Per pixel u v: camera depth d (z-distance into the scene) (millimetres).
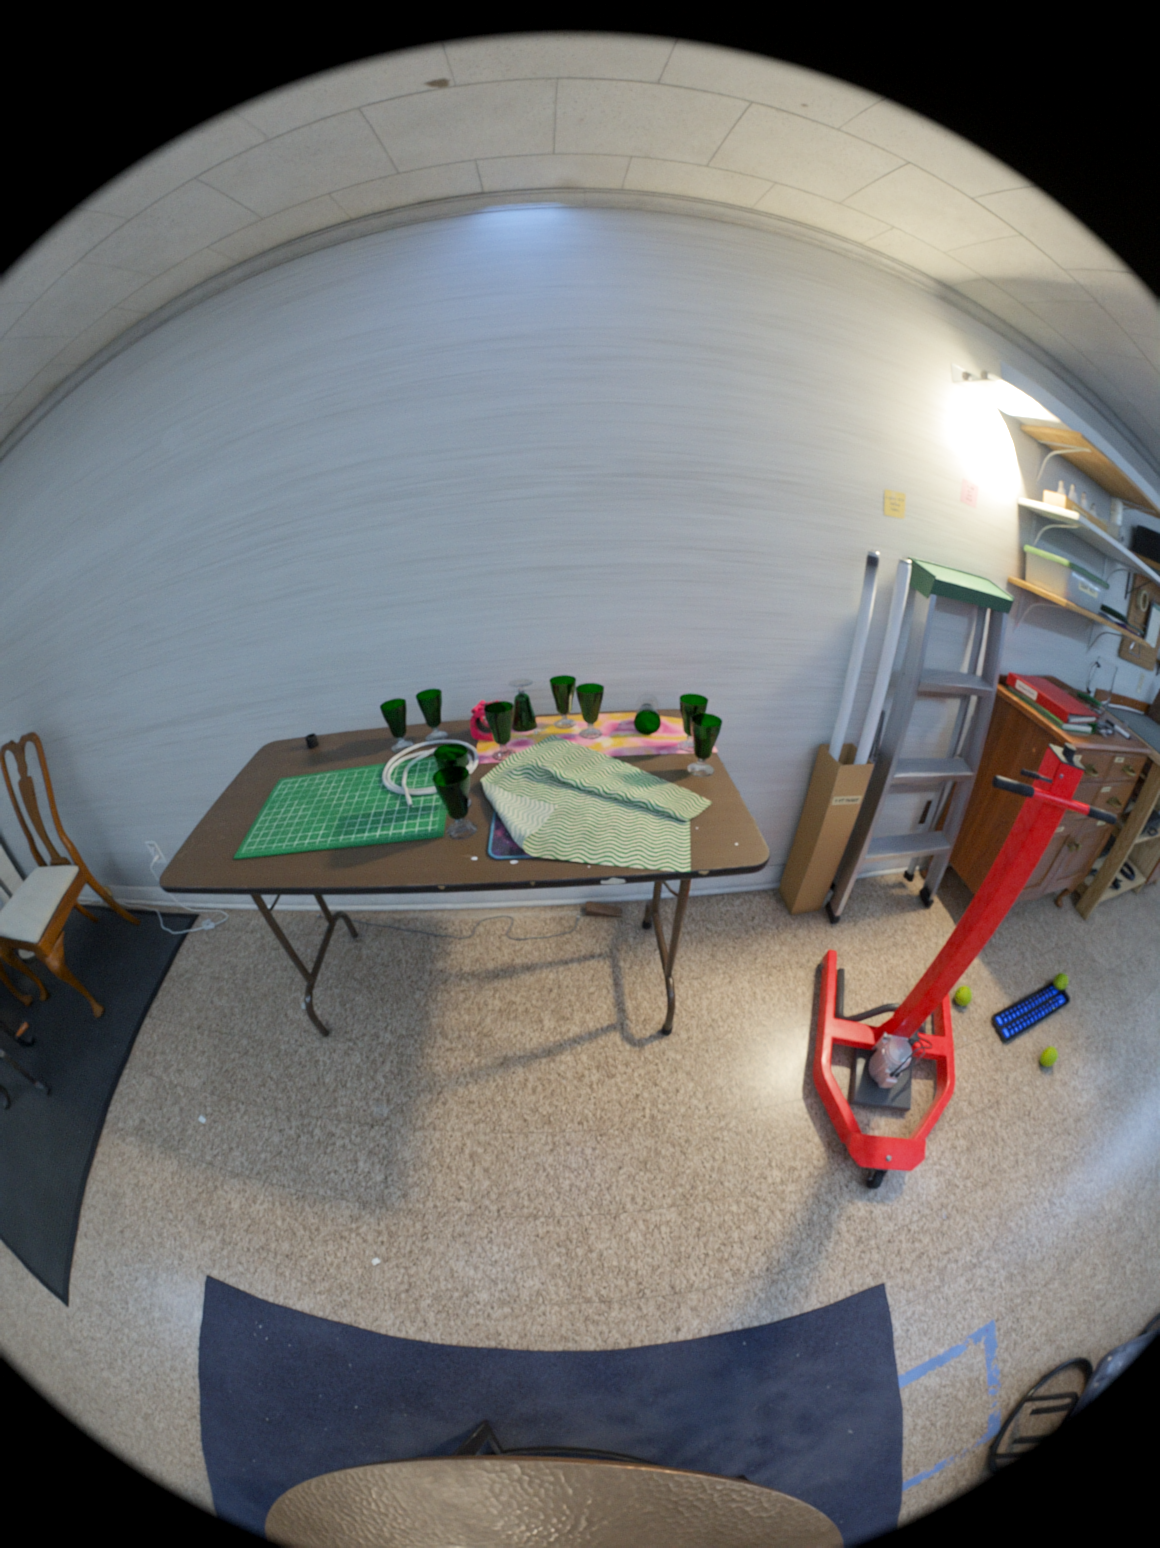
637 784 952
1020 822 658
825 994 1252
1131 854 1401
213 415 708
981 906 760
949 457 814
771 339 696
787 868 1623
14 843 1472
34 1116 738
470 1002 1396
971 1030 1114
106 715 1166
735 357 739
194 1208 747
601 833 845
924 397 717
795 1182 886
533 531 1014
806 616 1144
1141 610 919
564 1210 895
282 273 485
